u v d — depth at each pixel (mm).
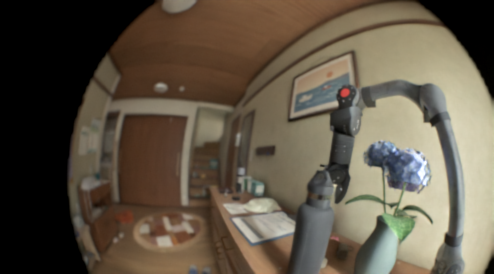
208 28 534
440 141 140
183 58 852
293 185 799
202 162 3328
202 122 3953
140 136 1567
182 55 791
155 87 1163
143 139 1632
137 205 1644
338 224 543
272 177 993
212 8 302
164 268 773
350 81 480
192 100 2110
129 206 1444
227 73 1399
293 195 795
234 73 1418
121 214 1008
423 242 249
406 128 322
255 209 704
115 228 652
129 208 1386
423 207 273
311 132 696
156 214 1698
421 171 141
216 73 1360
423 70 199
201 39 654
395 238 210
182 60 881
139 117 1443
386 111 377
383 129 396
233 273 520
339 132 343
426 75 198
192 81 1437
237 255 421
